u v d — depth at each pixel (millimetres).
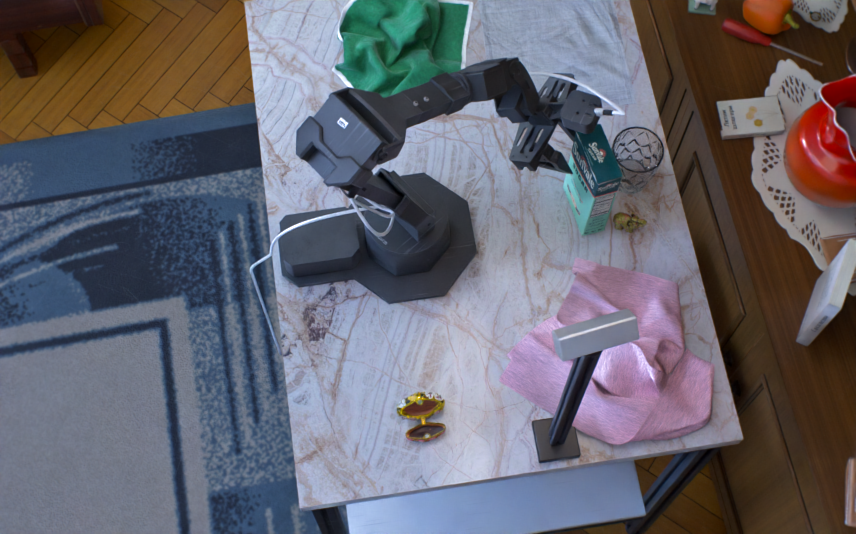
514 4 1978
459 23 1963
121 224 2690
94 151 2763
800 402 1862
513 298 1776
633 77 1922
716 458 2343
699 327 1755
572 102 1602
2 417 2517
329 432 1699
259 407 2520
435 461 1681
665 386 1698
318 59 1941
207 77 2845
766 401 1994
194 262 2651
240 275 2638
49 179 2736
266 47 1951
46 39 2892
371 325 1761
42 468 2474
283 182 1855
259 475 2464
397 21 1941
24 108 2817
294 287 1786
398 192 1634
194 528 2423
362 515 2208
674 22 2137
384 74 1890
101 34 2896
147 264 2651
